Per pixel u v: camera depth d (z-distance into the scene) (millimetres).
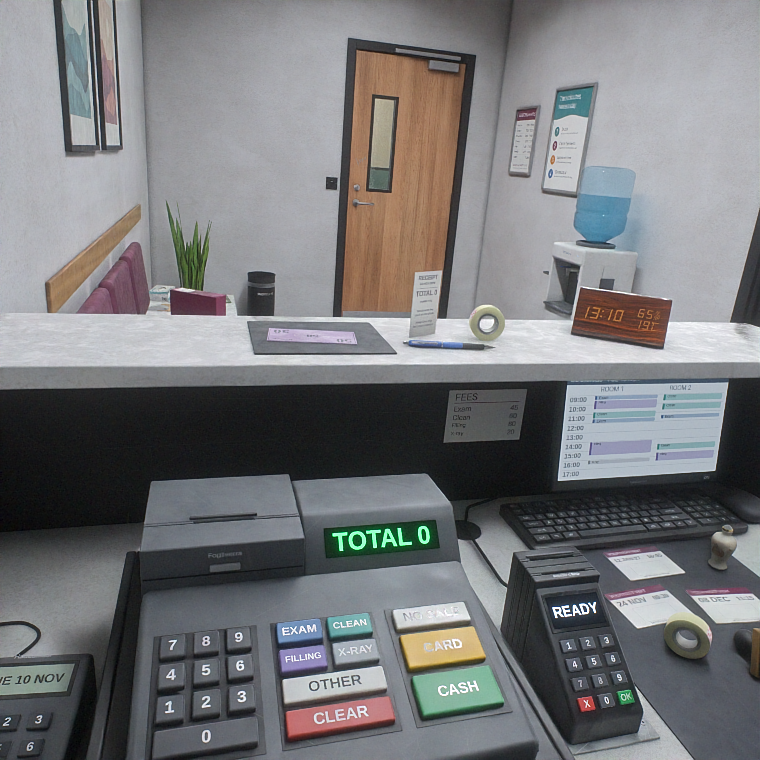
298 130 4531
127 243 3253
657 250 3158
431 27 4534
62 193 1804
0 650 751
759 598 960
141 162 3990
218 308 2557
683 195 2982
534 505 1129
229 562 631
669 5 3059
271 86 4392
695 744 699
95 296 2006
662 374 977
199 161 4431
